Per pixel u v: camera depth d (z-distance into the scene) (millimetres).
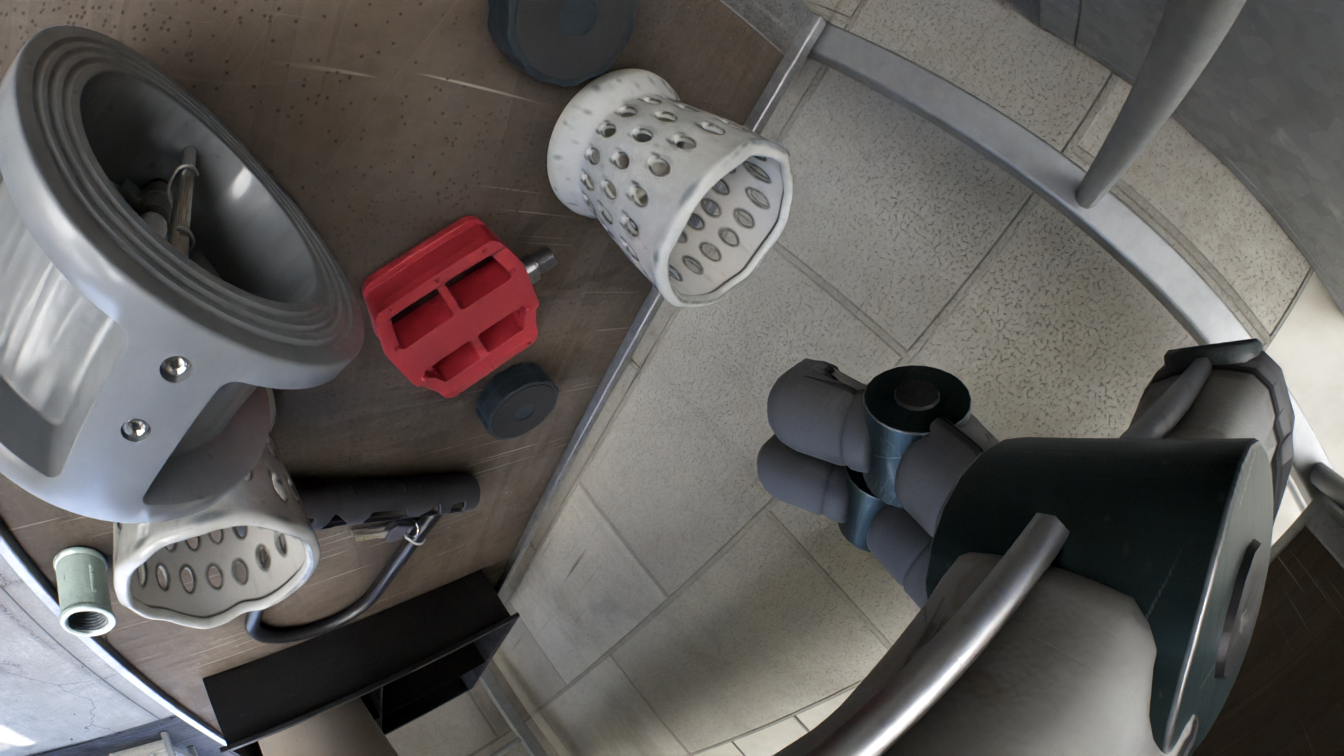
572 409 489
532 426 412
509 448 461
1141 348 256
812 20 283
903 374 60
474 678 776
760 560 520
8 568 475
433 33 163
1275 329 172
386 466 350
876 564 430
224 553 193
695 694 628
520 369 371
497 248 247
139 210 96
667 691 668
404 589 527
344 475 322
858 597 446
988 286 331
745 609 545
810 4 370
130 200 97
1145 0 128
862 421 59
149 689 271
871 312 400
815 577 477
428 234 239
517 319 318
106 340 61
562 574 792
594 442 673
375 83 163
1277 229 156
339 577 410
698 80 277
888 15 328
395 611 535
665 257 215
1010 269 317
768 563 514
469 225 245
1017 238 308
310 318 115
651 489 615
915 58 325
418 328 258
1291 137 91
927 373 59
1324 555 87
